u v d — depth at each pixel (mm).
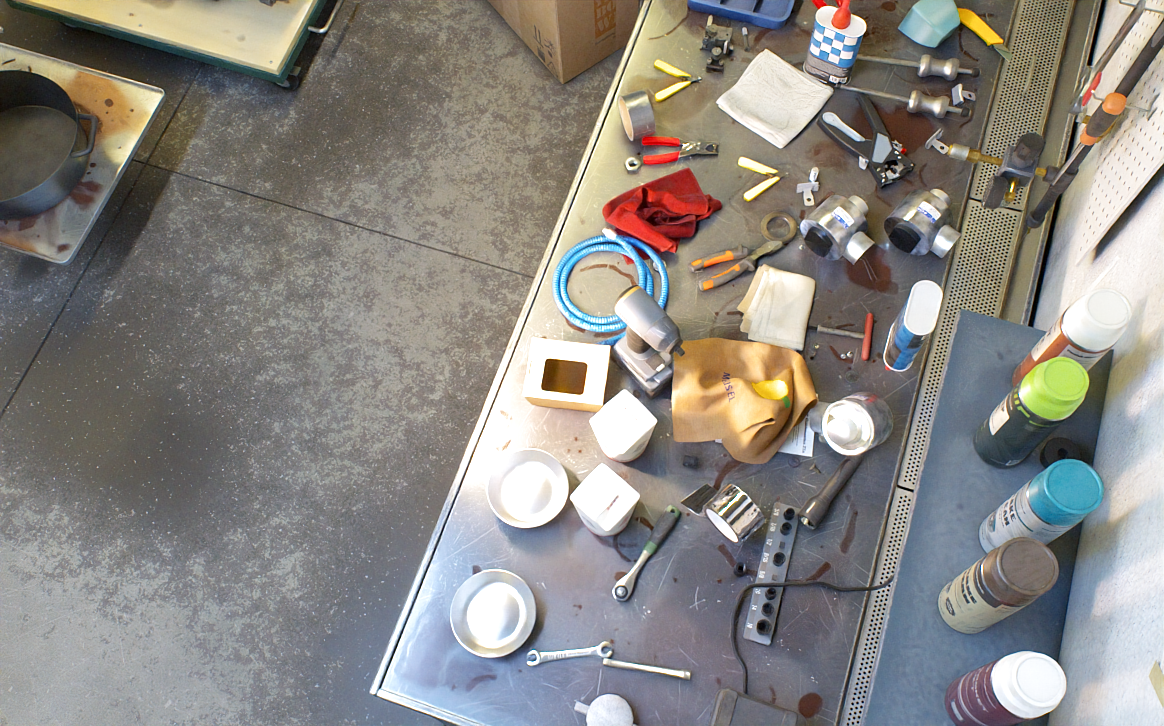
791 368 2185
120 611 2942
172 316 3264
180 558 2990
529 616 2005
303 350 3208
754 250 2280
